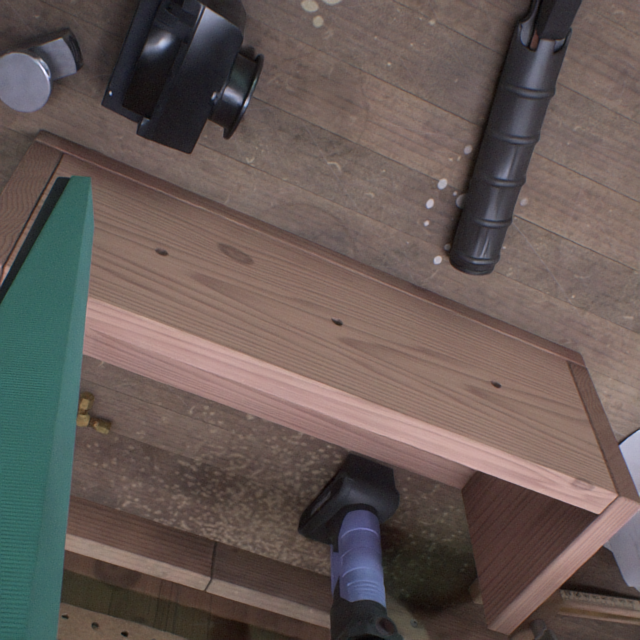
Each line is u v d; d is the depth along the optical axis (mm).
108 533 726
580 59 487
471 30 479
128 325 435
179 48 444
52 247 95
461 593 806
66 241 97
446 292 591
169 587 791
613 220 551
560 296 590
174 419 678
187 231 510
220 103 469
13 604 56
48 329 82
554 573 548
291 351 465
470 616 829
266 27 483
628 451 666
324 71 497
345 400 461
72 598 740
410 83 500
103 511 741
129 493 735
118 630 707
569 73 493
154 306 442
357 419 470
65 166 505
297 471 710
